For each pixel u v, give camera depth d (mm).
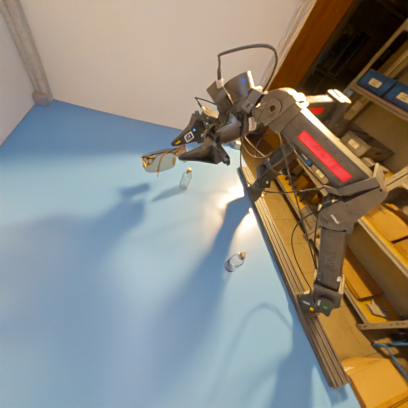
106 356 380
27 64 695
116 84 810
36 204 516
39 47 695
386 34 6399
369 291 1786
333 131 606
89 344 382
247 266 626
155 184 712
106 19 663
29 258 437
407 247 1503
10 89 630
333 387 480
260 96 360
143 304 455
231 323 497
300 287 622
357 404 492
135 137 849
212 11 690
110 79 792
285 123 352
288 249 1993
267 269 646
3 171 544
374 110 2072
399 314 1836
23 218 484
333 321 1640
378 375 1208
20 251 440
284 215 2337
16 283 404
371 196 318
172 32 712
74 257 467
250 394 423
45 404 329
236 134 403
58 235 486
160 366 398
